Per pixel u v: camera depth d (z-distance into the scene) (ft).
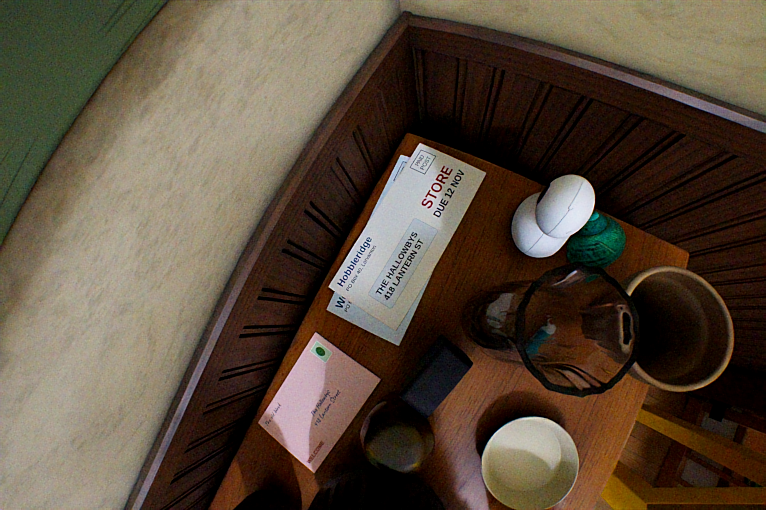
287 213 0.787
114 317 0.462
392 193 1.205
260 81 0.548
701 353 0.620
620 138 0.851
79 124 0.303
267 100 0.593
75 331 0.398
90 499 0.530
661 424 1.505
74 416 0.439
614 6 0.538
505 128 1.150
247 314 0.808
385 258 1.145
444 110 1.257
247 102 0.547
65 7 0.220
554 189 0.708
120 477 0.601
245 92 0.529
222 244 0.675
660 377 0.632
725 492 0.789
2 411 0.324
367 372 1.060
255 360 1.007
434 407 0.726
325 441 1.021
